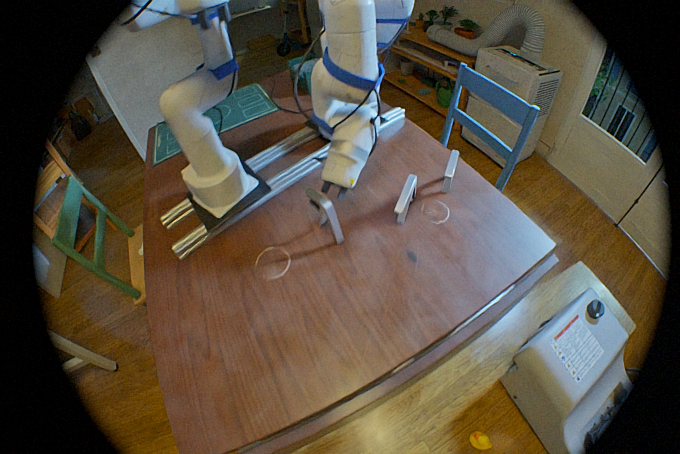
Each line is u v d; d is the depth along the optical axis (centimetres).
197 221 64.5
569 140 151.0
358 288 51.4
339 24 34.4
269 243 58.9
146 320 126.3
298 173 68.4
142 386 105.1
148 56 147.6
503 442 85.1
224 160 56.6
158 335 47.3
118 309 130.4
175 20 140.8
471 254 53.7
